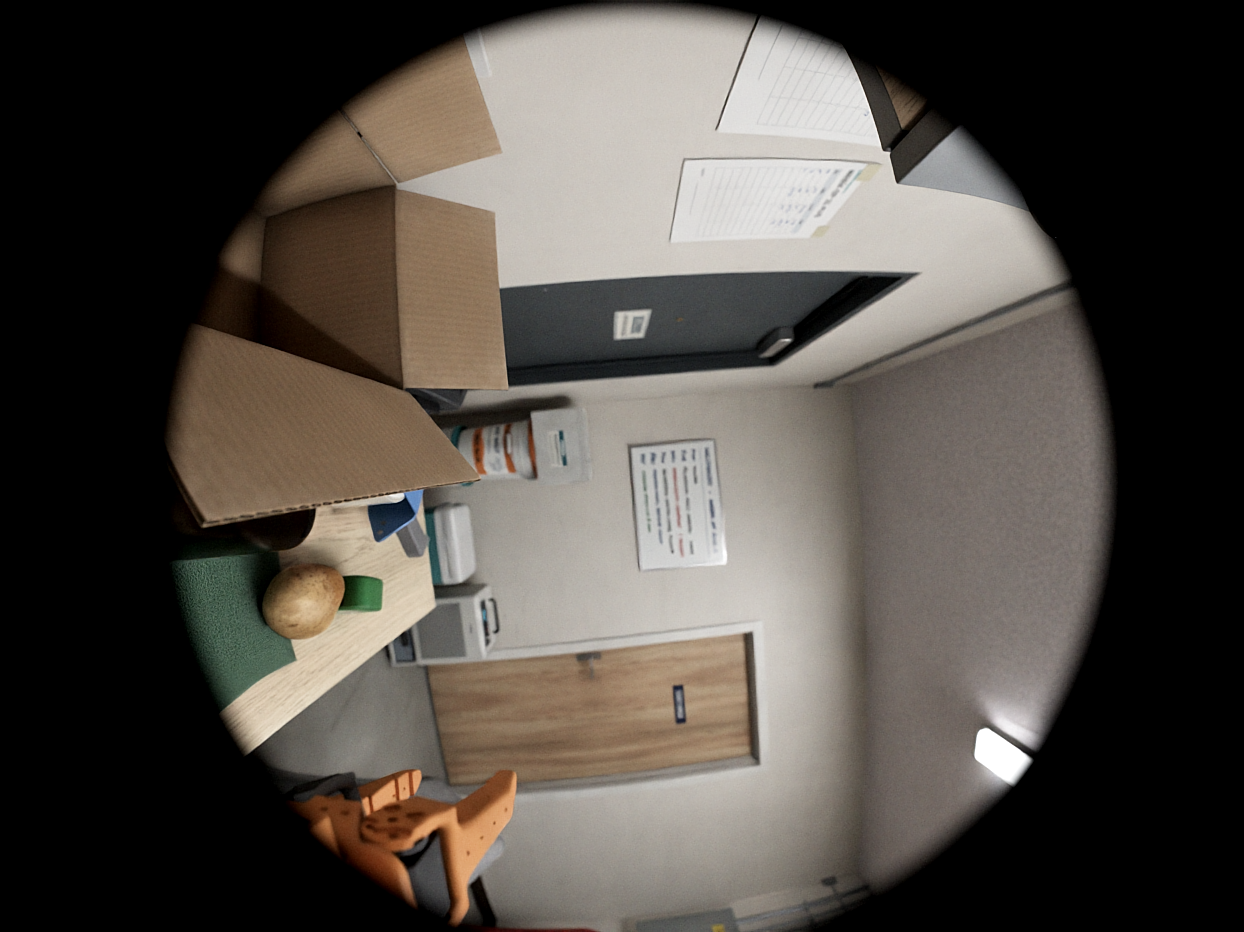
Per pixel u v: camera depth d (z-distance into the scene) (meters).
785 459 2.465
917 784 2.000
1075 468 1.148
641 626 2.431
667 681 2.527
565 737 2.494
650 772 2.508
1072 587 1.168
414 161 0.350
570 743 2.497
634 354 1.718
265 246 0.365
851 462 2.493
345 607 0.421
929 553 1.923
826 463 2.482
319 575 0.379
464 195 0.544
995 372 1.449
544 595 2.390
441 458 0.333
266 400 0.173
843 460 2.489
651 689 2.522
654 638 2.425
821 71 0.367
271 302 0.370
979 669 1.612
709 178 0.560
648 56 0.354
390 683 2.017
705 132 0.471
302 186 0.335
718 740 2.558
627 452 2.404
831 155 0.517
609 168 0.527
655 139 0.479
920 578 1.998
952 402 1.695
